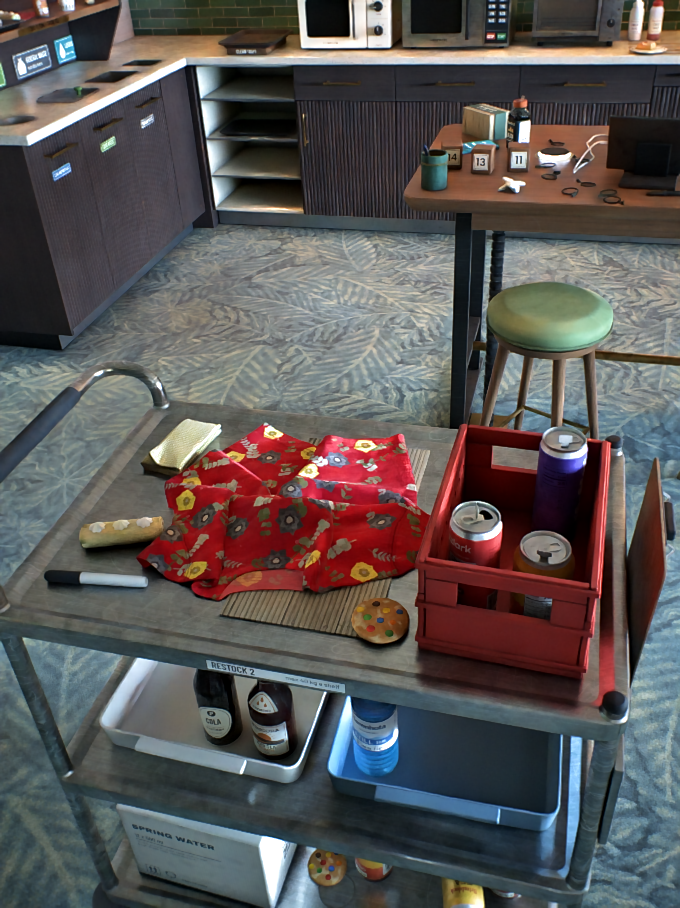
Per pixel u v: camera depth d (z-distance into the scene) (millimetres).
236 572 1085
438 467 1259
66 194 3407
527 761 1226
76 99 3492
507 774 1210
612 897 1624
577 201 2240
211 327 3738
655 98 3829
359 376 3318
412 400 3151
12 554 2540
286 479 1244
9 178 3194
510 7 3849
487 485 1136
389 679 926
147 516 1197
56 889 1690
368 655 967
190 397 3249
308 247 4465
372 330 3638
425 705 921
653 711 1968
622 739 946
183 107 4323
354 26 4015
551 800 1165
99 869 1388
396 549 1096
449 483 998
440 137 2817
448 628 936
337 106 4213
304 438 1340
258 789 1215
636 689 2022
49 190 3296
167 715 1324
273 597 1047
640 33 3980
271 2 4561
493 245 2582
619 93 3854
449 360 3388
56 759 1214
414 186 2409
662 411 3008
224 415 1401
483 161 2446
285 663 952
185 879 1416
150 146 4033
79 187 3490
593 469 1073
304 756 1216
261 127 4603
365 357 3443
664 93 3807
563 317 2205
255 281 4131
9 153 3132
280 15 4587
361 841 1134
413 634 990
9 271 3444
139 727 1308
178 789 1221
